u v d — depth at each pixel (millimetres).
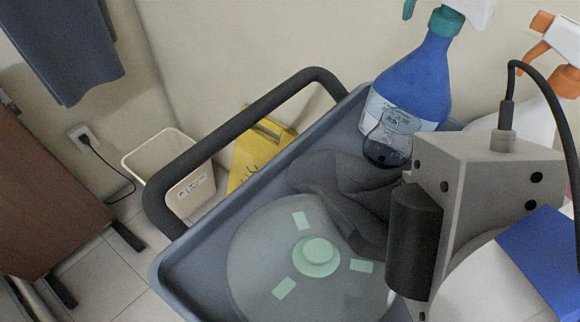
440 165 155
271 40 664
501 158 131
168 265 348
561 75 242
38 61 676
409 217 162
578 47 218
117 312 1089
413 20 437
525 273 86
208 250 376
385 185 337
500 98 432
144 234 1278
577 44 217
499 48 384
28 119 882
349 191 383
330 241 317
